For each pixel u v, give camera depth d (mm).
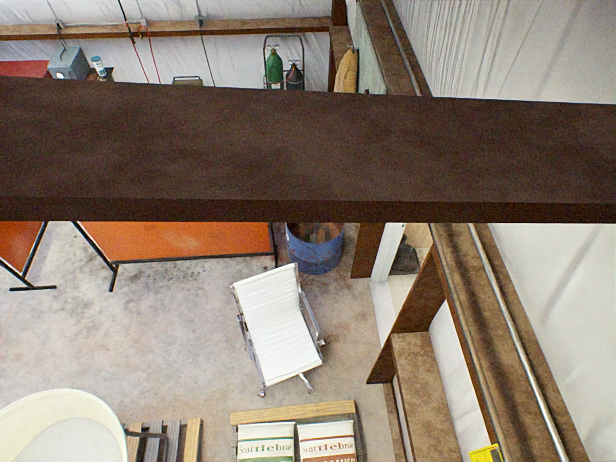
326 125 149
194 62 5011
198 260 4068
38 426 2205
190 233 3513
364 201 128
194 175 127
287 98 157
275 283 2883
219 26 4542
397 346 2307
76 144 130
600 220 199
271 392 3298
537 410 1172
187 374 3383
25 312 3720
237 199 123
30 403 2122
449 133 154
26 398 2093
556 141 158
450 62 1771
